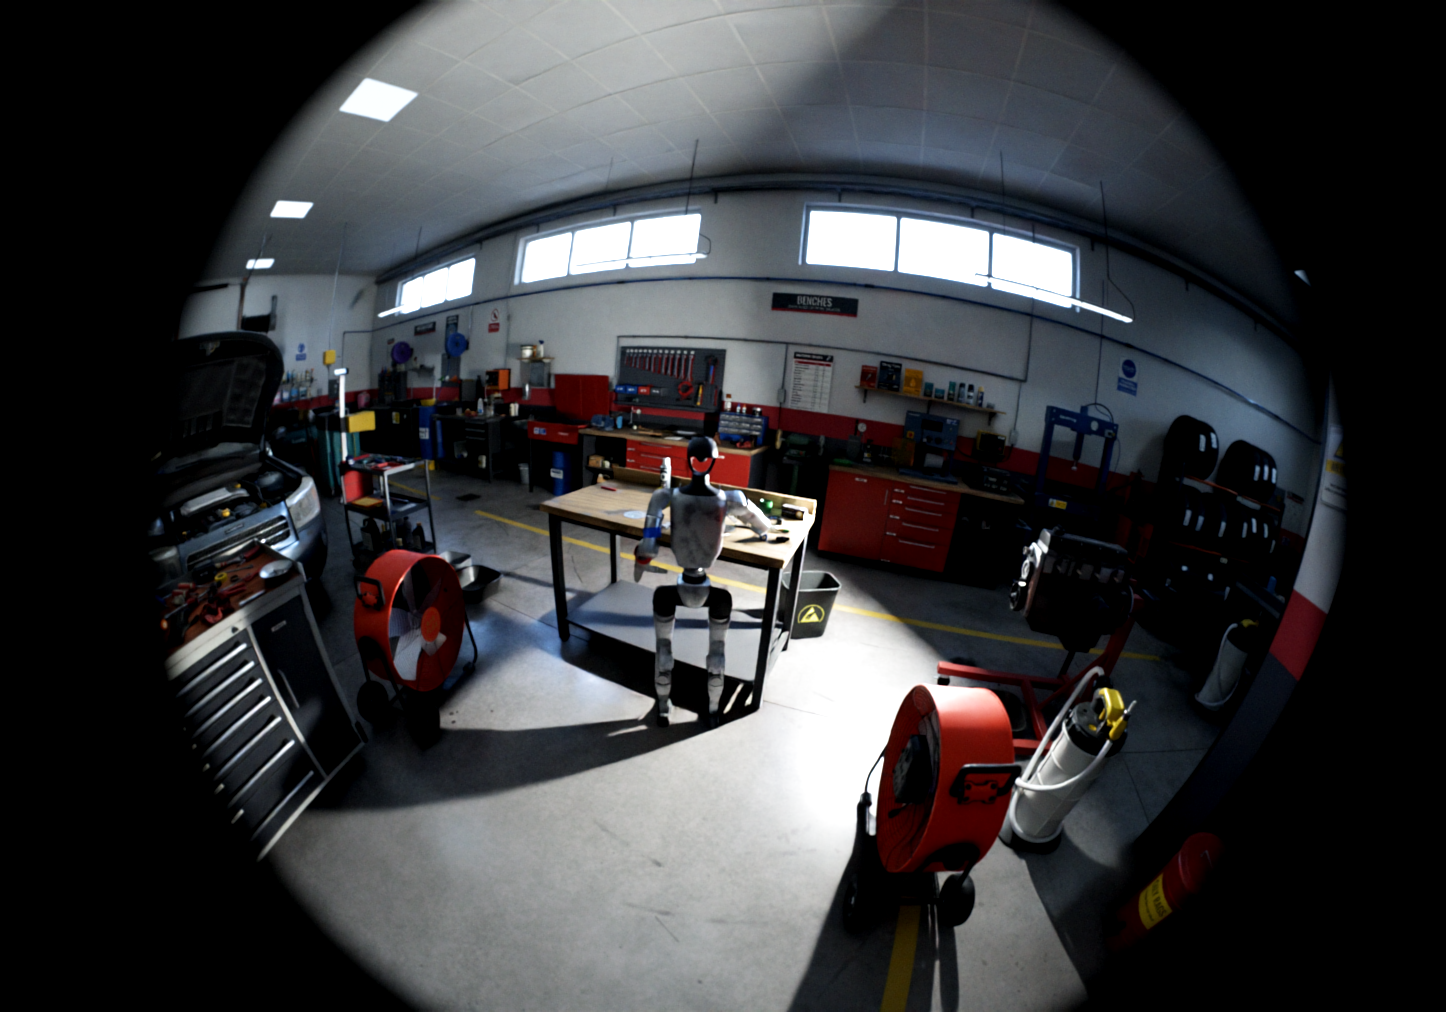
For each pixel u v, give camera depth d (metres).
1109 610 1.475
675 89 2.242
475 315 5.522
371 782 1.043
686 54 1.784
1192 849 0.479
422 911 0.649
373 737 1.262
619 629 2.286
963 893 0.852
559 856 1.076
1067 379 3.401
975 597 3.426
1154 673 2.135
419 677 1.613
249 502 1.529
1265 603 1.321
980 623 2.984
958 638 2.771
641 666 2.253
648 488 2.549
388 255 5.205
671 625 1.742
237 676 0.530
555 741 1.617
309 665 0.885
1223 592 2.158
